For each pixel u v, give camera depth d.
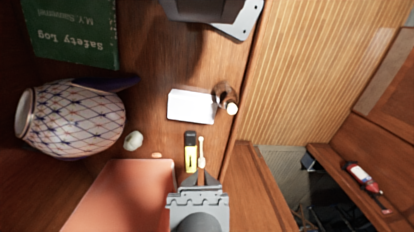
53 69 0.246
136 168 0.359
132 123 0.322
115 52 0.229
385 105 1.124
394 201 1.004
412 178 0.911
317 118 1.493
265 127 1.512
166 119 0.322
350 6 0.940
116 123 0.221
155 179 0.330
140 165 0.368
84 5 0.188
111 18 0.201
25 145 0.209
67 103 0.168
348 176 1.277
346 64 1.181
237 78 0.280
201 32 0.233
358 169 1.215
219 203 0.158
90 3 0.188
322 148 1.643
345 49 1.109
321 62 1.161
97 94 0.201
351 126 1.454
